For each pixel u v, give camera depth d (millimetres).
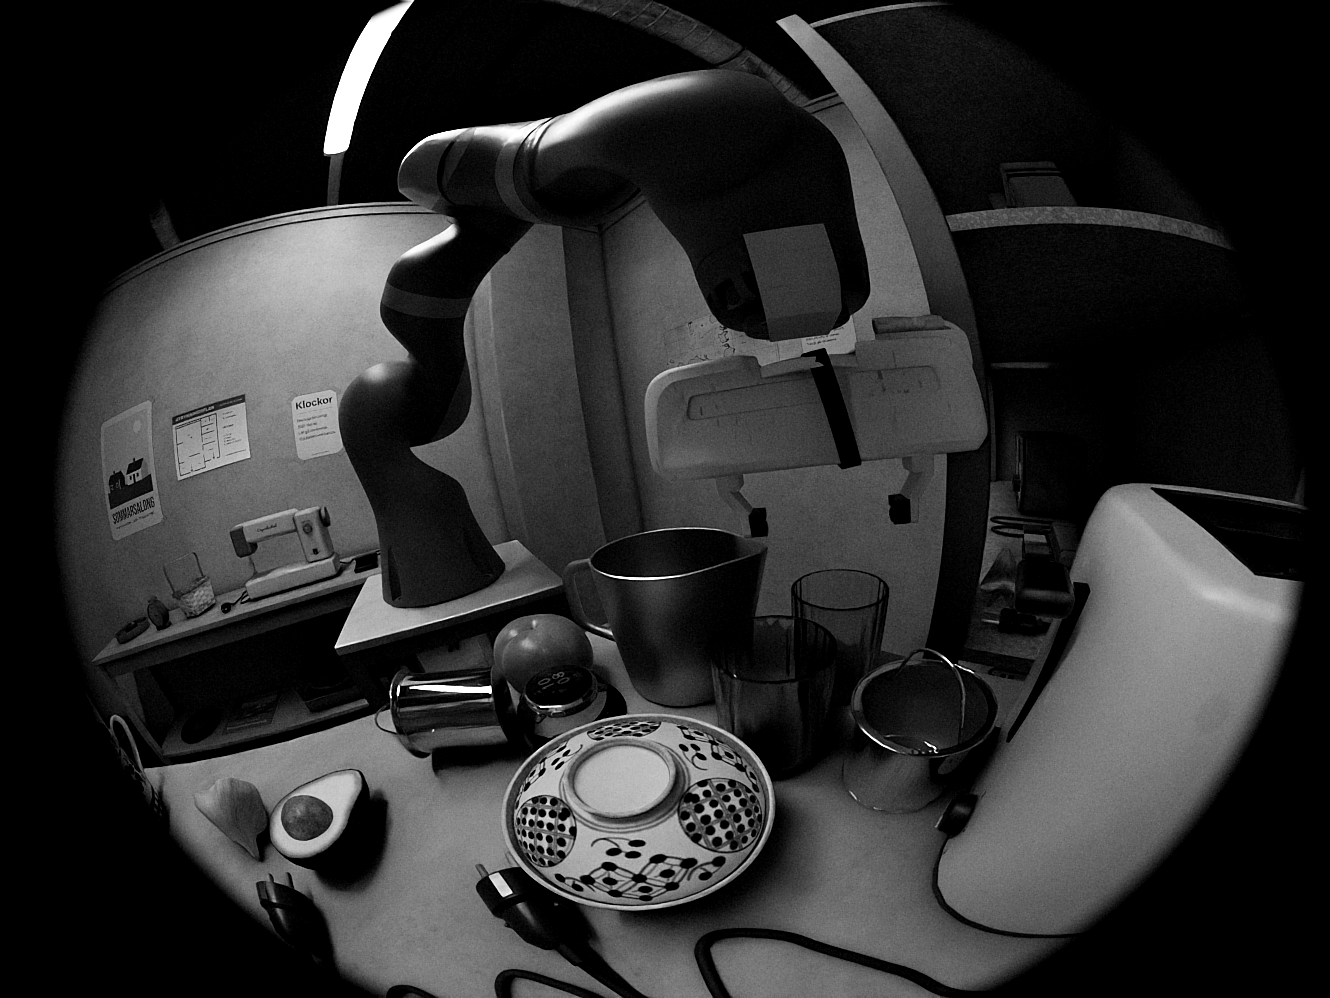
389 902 57
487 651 1232
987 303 317
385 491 467
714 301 182
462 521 558
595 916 84
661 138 105
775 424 198
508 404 1377
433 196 233
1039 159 192
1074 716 51
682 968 51
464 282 377
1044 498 500
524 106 962
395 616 452
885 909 66
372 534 1261
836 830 127
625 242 1683
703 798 109
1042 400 716
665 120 97
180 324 405
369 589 568
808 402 192
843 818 134
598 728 160
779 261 145
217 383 663
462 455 1515
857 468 1229
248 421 815
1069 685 63
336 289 958
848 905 76
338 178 668
